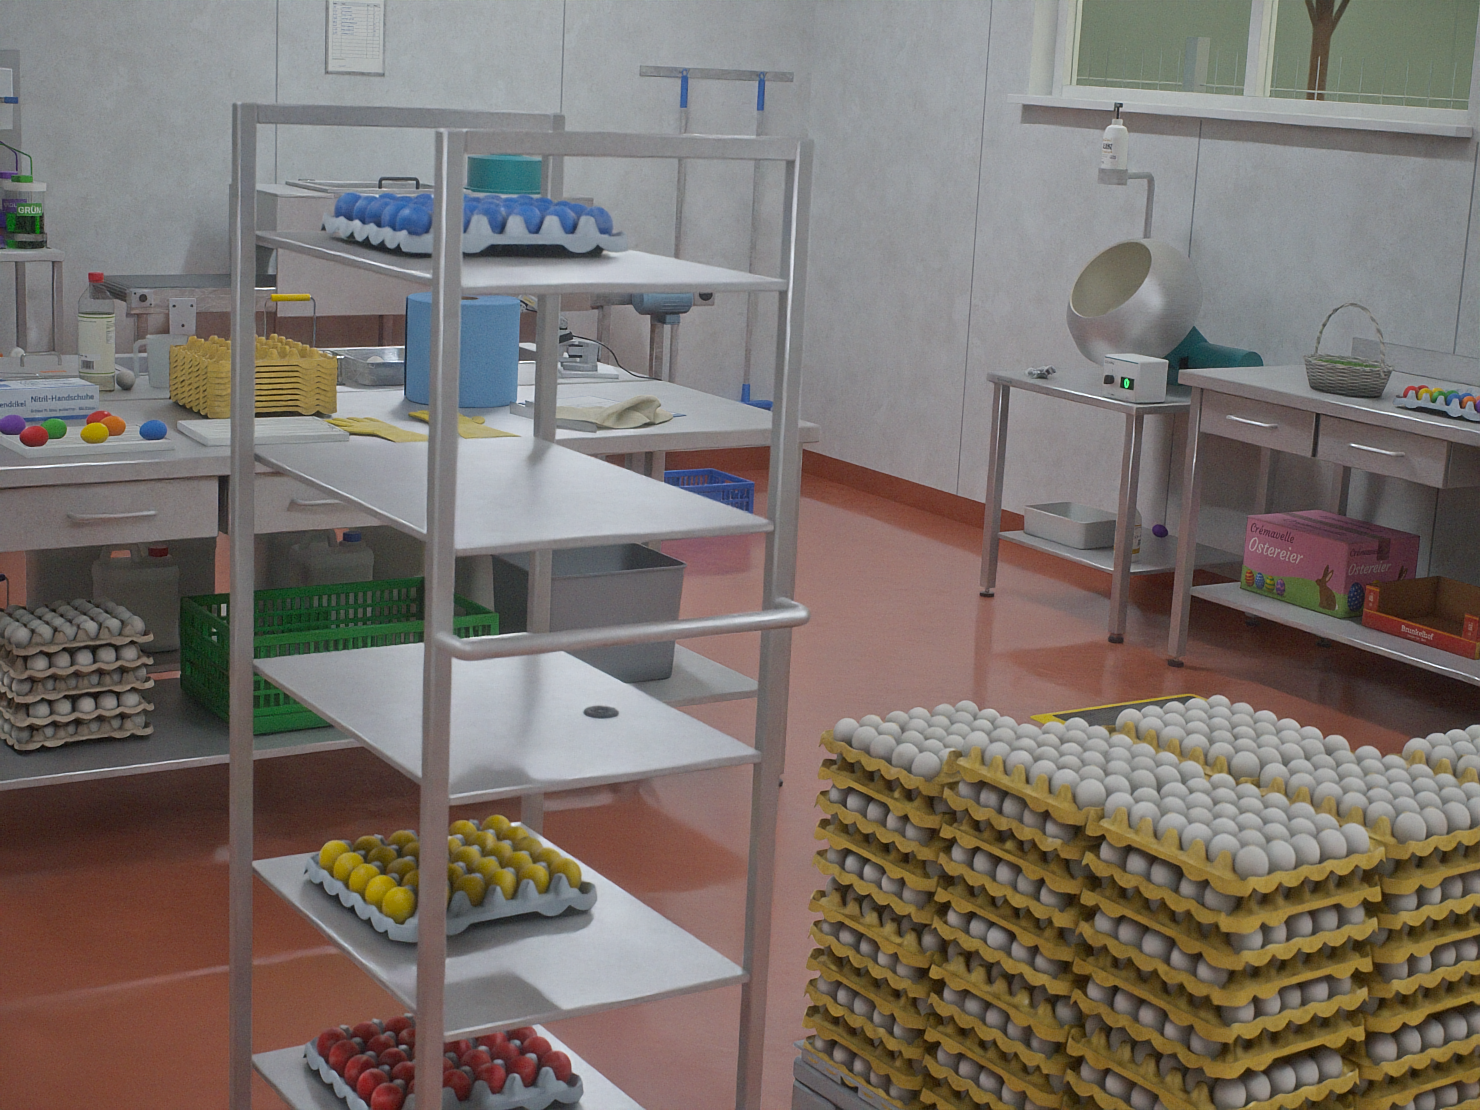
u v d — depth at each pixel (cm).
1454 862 314.2
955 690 648.0
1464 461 596.8
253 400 295.0
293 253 779.4
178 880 473.8
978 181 861.0
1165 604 766.2
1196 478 674.1
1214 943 293.6
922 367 898.7
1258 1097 299.3
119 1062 389.5
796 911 474.7
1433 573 692.2
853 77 923.0
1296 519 677.8
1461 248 674.4
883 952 350.7
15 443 450.6
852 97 924.6
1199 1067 298.0
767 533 271.6
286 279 780.0
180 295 762.6
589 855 501.1
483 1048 311.2
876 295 920.8
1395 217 694.4
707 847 510.0
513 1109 304.6
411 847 303.1
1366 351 700.8
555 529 259.3
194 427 482.0
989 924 331.2
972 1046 335.5
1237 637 726.1
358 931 288.3
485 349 531.0
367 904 290.1
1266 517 678.6
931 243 888.1
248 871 308.3
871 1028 353.2
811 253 957.1
